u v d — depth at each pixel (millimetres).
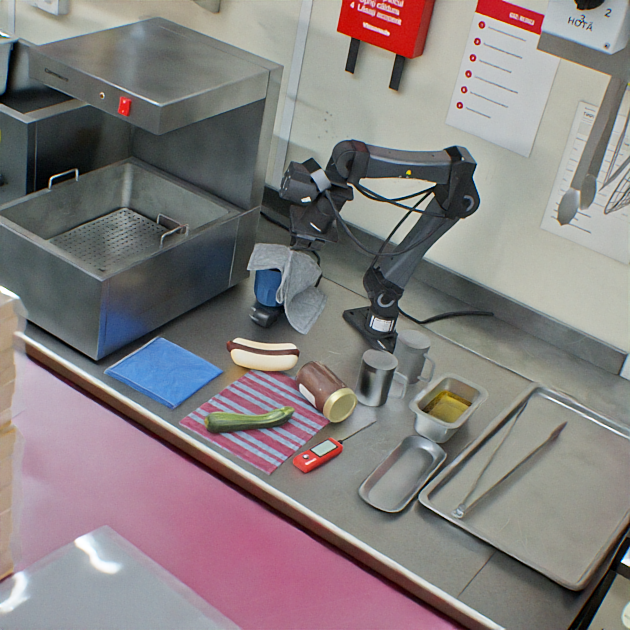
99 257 2212
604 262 2235
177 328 2204
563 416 2150
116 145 2443
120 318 2042
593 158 1512
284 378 2107
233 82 1986
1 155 2264
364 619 390
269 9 2486
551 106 2166
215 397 2022
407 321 2366
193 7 2618
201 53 2089
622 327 2270
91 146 2372
